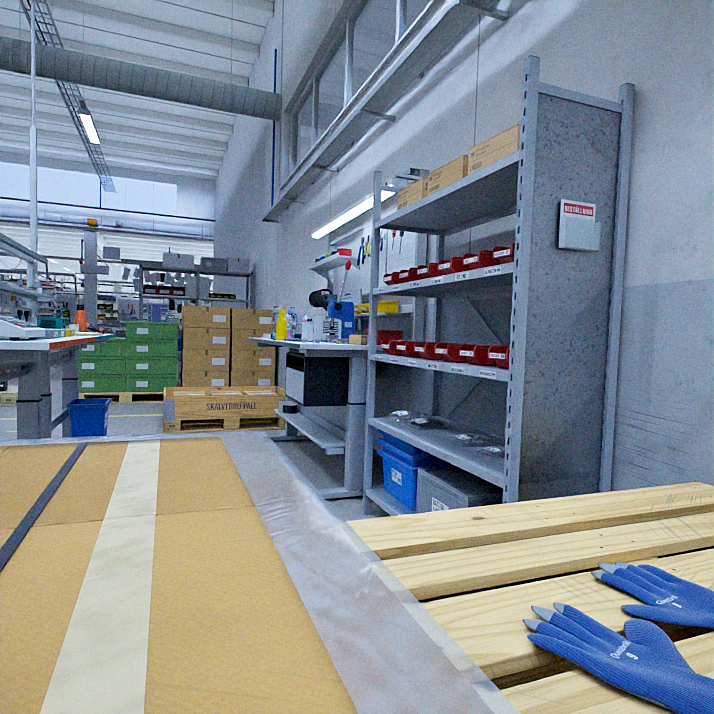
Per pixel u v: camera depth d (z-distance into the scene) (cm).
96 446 80.2
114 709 25.3
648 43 160.9
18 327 173.0
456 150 267.2
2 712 25.0
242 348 660.0
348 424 289.9
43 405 282.4
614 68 173.1
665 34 155.5
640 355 162.2
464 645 62.8
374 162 373.2
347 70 460.9
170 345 637.5
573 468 165.5
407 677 28.4
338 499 289.7
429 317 292.5
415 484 232.4
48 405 283.3
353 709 25.9
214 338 646.3
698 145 145.4
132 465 69.8
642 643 63.1
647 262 160.3
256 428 481.6
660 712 52.6
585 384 165.2
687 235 148.1
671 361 152.3
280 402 416.3
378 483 323.3
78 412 343.2
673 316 151.8
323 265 414.9
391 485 254.9
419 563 85.0
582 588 78.3
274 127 704.1
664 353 154.4
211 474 66.8
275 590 37.5
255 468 70.4
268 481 64.5
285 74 661.9
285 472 68.9
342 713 25.6
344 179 436.2
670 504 120.6
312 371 288.6
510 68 225.7
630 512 114.0
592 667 57.2
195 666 28.8
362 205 330.7
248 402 477.1
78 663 28.6
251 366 665.7
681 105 150.3
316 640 31.6
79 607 34.3
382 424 246.5
